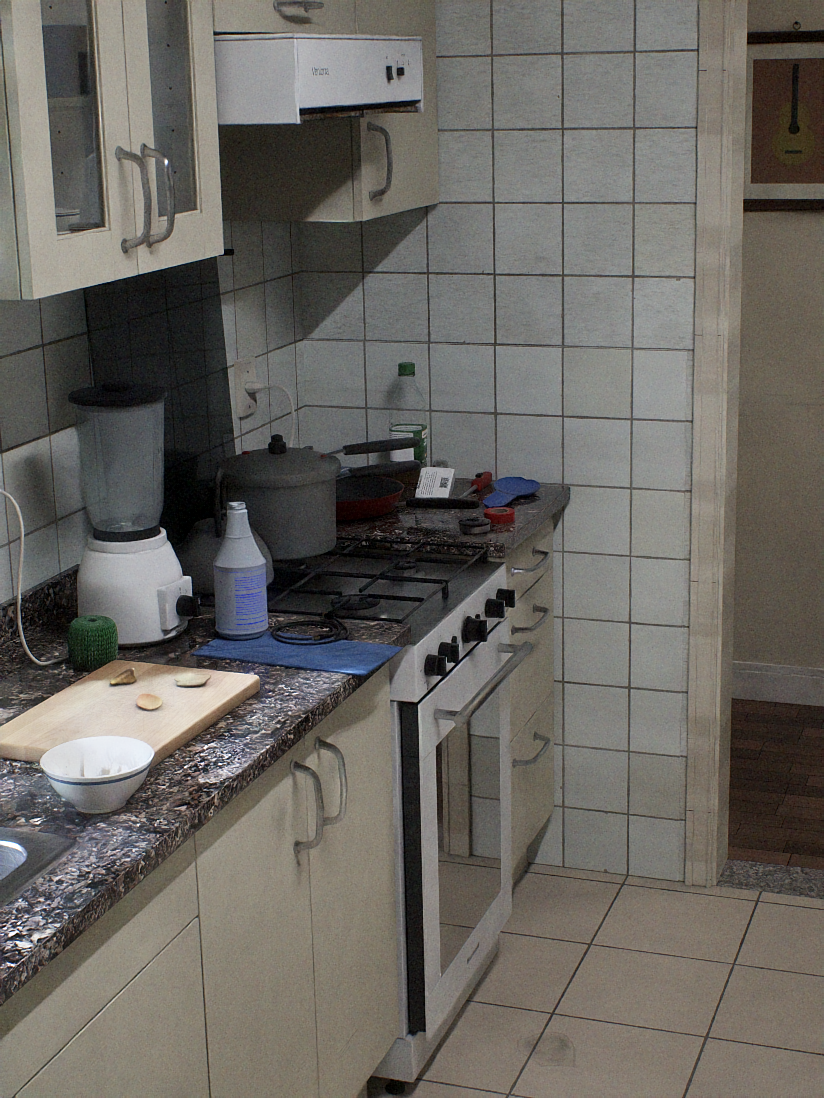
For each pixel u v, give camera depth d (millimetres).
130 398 2760
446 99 3775
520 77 3711
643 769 4006
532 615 3792
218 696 2565
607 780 4042
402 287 3914
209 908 2367
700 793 3966
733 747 4831
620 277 3747
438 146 3807
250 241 3724
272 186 3453
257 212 3477
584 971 3658
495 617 3328
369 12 3371
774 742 4859
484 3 3697
